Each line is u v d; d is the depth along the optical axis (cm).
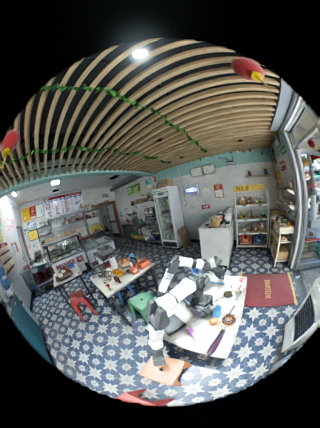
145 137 150.3
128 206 546.7
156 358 31.7
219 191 296.6
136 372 38.1
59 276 116.6
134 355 64.2
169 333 50.6
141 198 473.0
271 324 55.0
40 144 68.1
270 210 215.8
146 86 48.5
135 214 498.8
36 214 253.9
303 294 52.3
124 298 174.3
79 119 80.3
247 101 54.7
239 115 87.7
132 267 136.7
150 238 444.1
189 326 55.0
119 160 221.0
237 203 275.0
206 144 205.5
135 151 190.4
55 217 334.7
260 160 204.1
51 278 178.3
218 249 209.8
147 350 73.5
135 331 103.9
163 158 262.1
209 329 48.5
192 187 341.9
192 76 36.9
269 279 129.4
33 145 55.5
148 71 29.1
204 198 330.4
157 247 404.3
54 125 58.3
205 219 345.4
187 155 266.1
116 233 654.9
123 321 121.1
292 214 129.7
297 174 86.6
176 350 64.9
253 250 236.7
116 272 136.7
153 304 36.8
